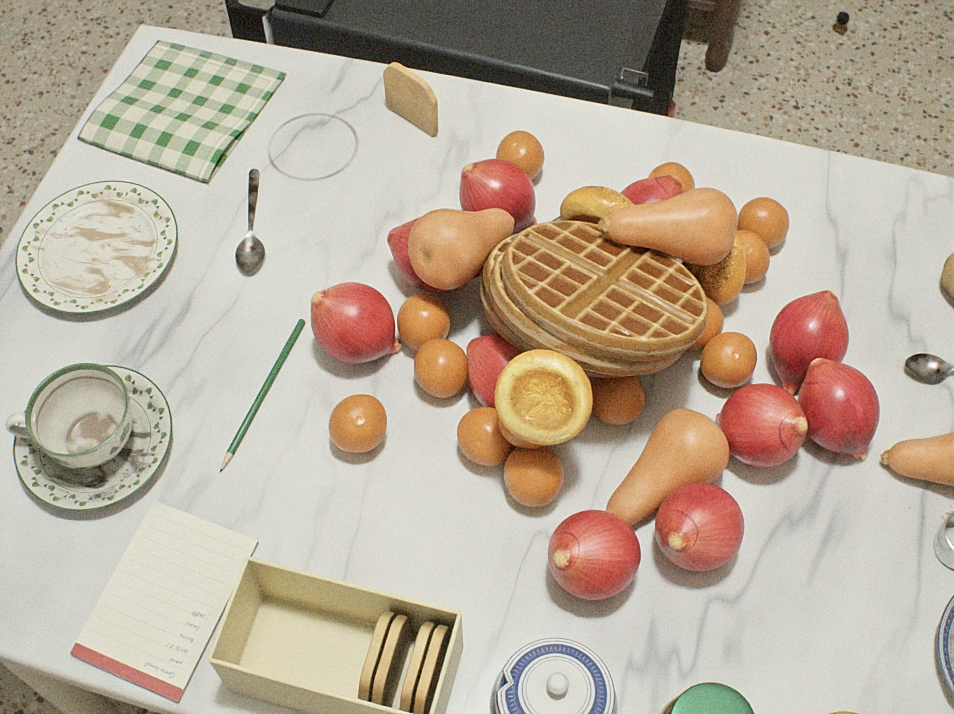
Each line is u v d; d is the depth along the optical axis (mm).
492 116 1200
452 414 1001
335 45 1516
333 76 1232
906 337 1050
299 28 1511
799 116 2279
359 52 1513
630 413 963
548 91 1461
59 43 2390
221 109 1197
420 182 1148
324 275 1083
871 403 936
